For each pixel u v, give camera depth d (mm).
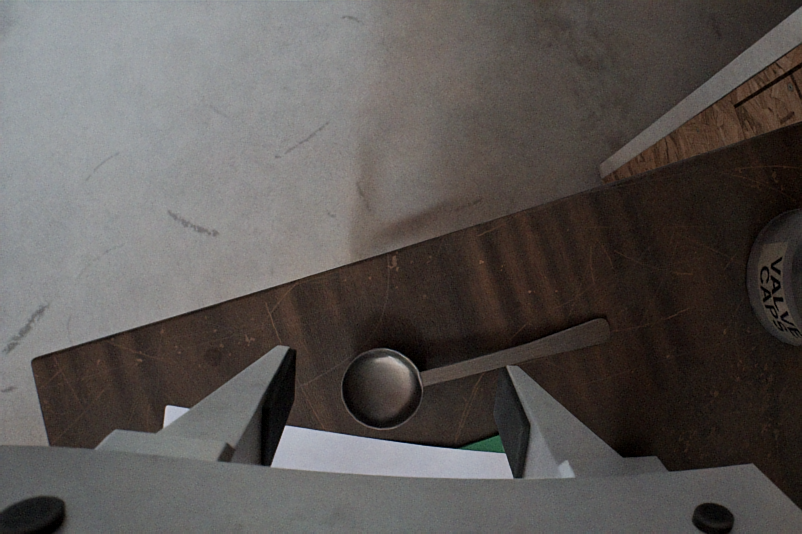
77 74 1060
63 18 1073
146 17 1115
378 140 1177
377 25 1221
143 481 57
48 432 248
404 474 281
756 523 71
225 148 1106
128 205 1040
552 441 110
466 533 62
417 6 1248
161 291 1025
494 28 1274
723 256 344
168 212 1057
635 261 333
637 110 1305
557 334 310
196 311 278
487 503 69
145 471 58
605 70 1308
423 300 305
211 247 1064
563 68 1289
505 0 1292
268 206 1105
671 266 337
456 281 310
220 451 77
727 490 80
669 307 332
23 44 1045
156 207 1053
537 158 1238
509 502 70
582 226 330
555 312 318
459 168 1200
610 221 334
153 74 1098
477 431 297
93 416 254
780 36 531
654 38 1350
